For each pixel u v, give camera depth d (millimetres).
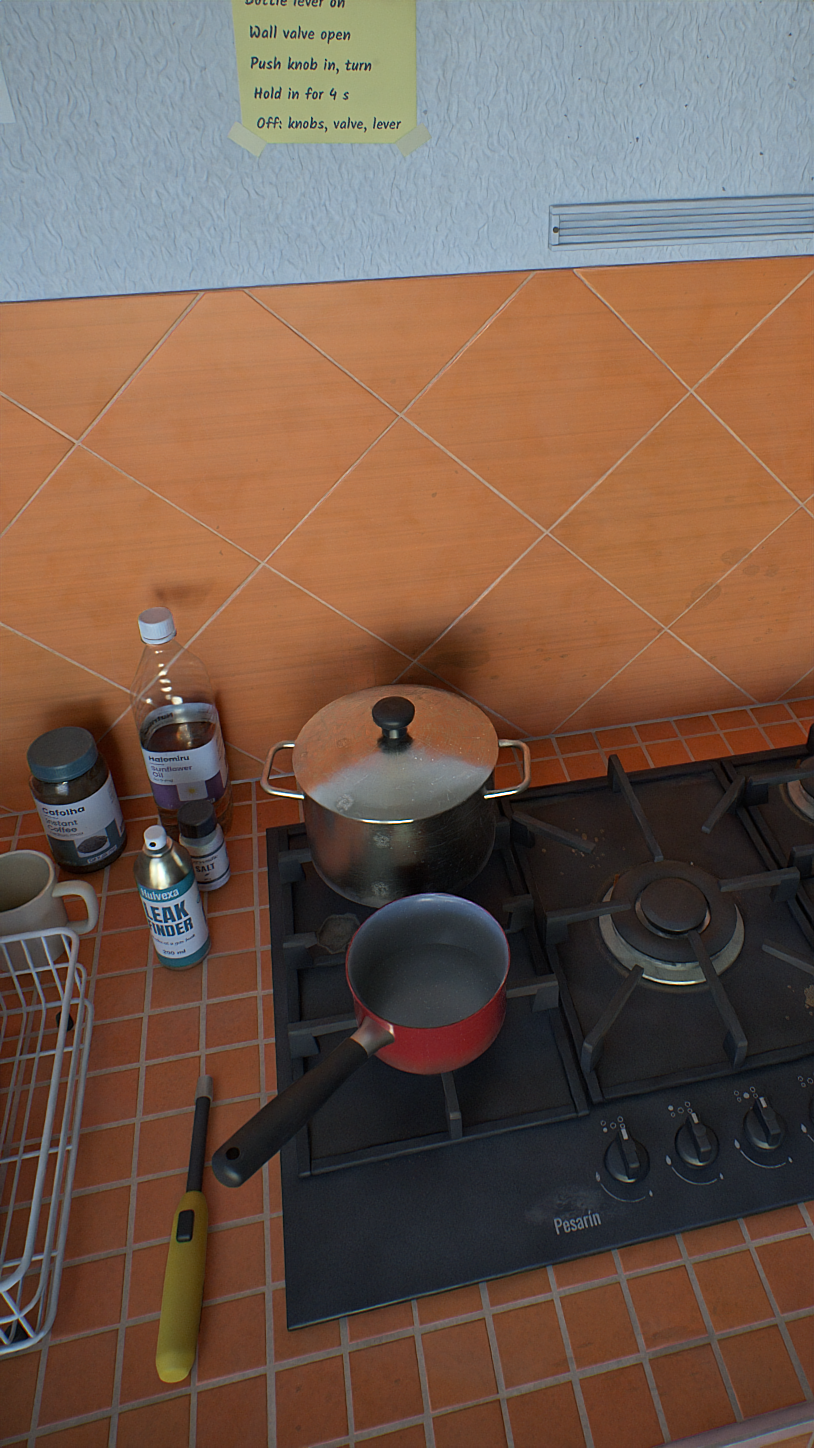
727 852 1145
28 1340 735
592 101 927
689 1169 853
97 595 1066
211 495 1036
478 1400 727
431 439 1060
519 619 1206
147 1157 865
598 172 962
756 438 1147
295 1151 862
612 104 932
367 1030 843
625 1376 740
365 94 881
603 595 1215
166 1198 838
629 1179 832
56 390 946
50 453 976
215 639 1127
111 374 950
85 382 948
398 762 979
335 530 1089
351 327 978
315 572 1111
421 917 957
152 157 870
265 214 915
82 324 920
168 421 986
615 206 971
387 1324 765
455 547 1134
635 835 1165
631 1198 834
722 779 1230
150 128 858
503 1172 850
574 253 998
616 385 1073
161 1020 972
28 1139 877
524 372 1042
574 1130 880
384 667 1199
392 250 958
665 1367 745
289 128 881
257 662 1156
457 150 923
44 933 916
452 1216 820
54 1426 714
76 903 1086
